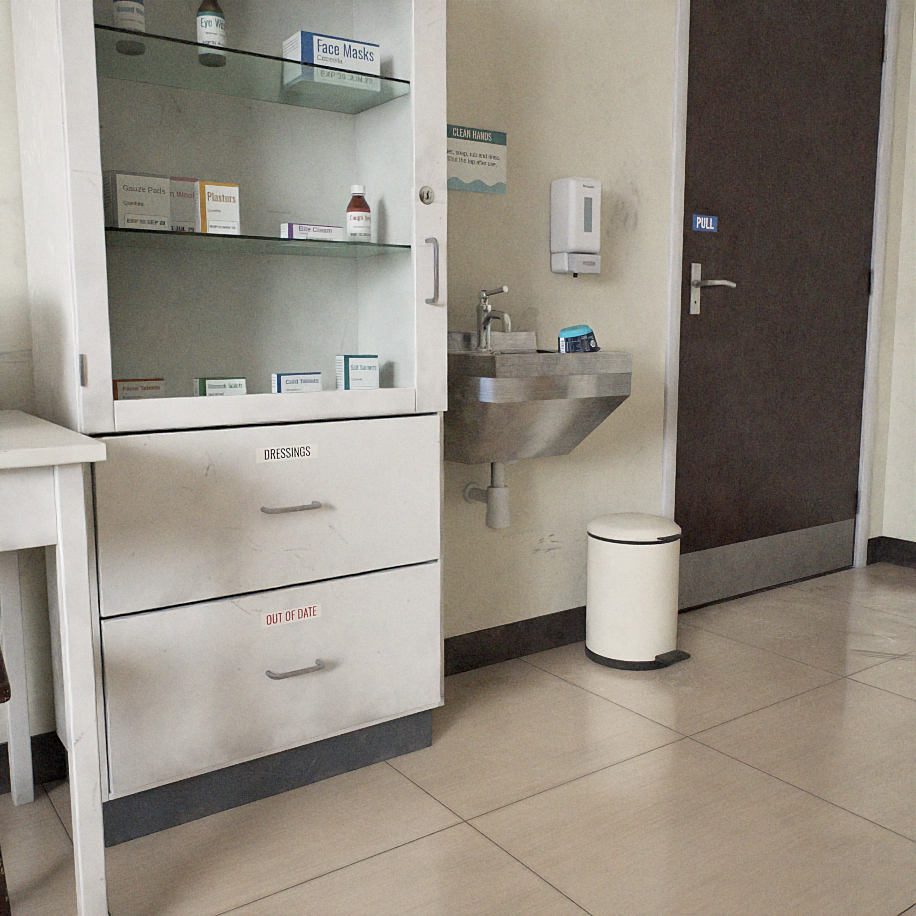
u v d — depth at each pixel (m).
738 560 3.011
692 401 2.798
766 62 2.826
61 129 1.387
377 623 1.794
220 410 1.560
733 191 2.802
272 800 1.736
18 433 1.301
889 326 3.378
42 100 1.474
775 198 2.922
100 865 1.273
